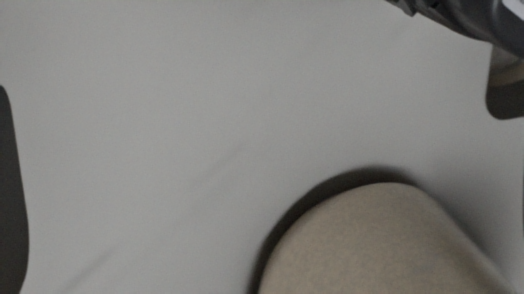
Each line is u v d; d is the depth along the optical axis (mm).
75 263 361
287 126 381
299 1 366
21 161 340
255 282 398
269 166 383
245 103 370
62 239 356
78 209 355
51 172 346
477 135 423
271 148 381
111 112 348
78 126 345
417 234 371
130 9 339
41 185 346
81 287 365
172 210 371
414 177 415
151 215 368
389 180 410
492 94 418
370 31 383
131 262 371
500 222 445
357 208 379
